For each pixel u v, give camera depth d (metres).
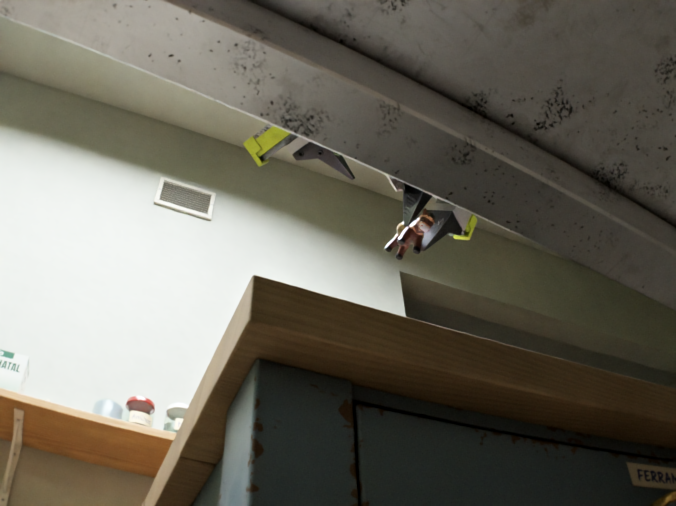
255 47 0.257
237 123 2.463
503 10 0.286
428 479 0.381
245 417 0.376
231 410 0.417
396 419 0.405
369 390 0.418
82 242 1.855
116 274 1.829
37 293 1.660
